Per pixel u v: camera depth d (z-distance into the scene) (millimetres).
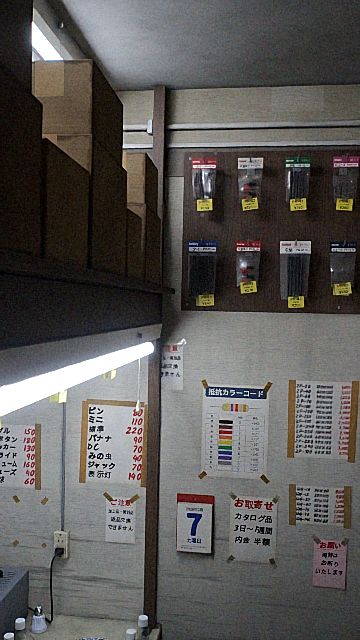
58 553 1880
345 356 1797
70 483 1928
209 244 1778
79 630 1844
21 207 679
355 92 1773
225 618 1869
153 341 1749
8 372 696
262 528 1843
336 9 1332
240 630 1864
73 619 1907
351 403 1797
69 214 845
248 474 1846
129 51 1576
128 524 1903
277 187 1802
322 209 1785
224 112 1828
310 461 1820
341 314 1795
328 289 1789
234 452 1849
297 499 1828
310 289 1796
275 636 1849
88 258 943
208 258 1795
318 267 1791
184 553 1882
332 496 1813
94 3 1328
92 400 1909
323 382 1807
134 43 1527
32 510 1948
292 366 1820
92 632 1834
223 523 1862
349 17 1367
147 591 1858
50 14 1346
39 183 735
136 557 1904
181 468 1876
